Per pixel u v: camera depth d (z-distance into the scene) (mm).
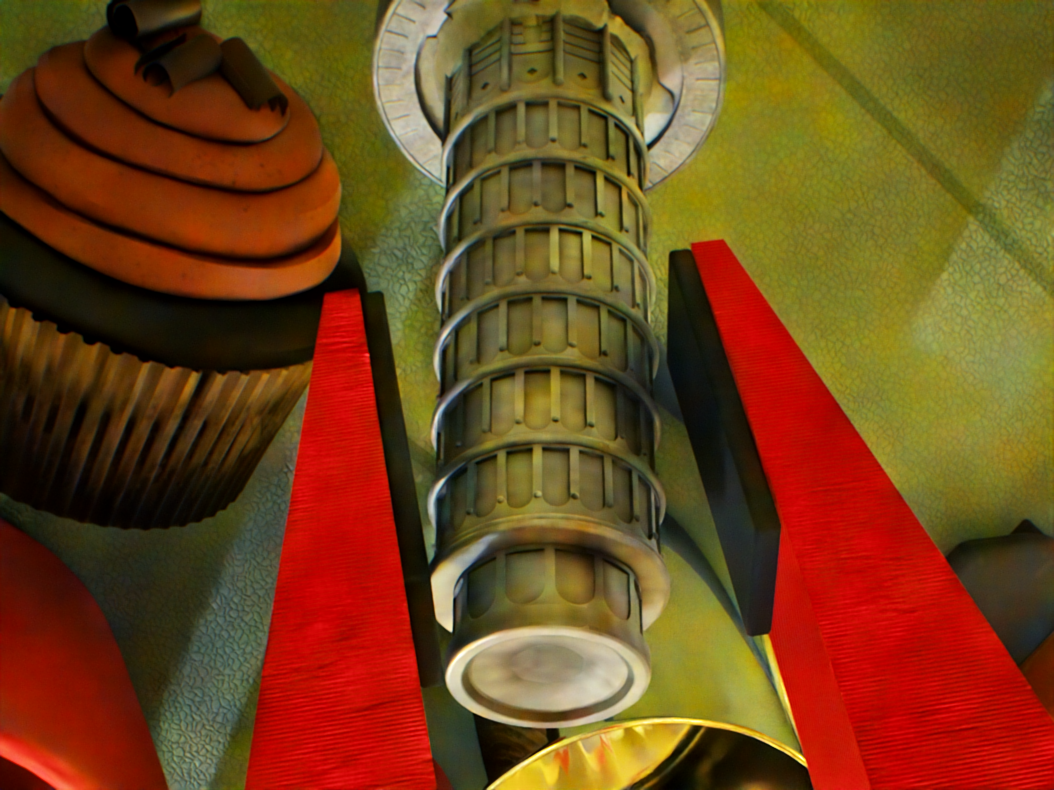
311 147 246
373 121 286
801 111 298
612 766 344
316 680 130
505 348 156
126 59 232
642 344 163
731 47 290
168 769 334
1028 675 340
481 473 152
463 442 154
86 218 232
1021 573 336
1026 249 317
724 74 182
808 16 290
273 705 128
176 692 327
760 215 305
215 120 233
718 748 333
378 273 298
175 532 313
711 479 154
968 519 341
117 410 241
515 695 156
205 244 234
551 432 150
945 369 325
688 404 159
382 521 138
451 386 158
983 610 338
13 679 234
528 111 169
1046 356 328
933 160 306
